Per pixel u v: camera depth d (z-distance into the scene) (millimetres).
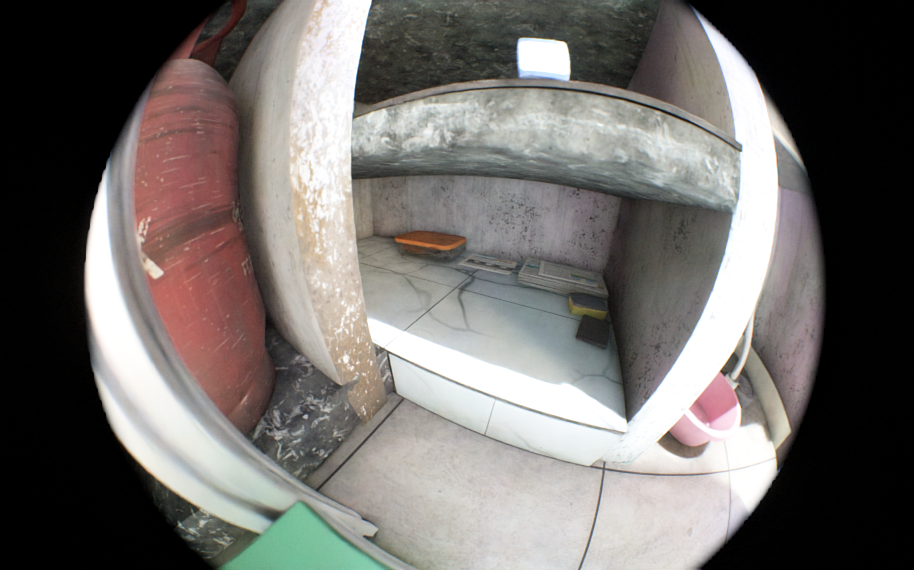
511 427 297
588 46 233
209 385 113
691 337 148
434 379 330
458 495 239
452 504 225
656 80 166
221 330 138
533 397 280
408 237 805
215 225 126
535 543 157
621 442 232
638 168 133
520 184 678
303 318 244
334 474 241
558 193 633
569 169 236
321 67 120
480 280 624
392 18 208
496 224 776
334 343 255
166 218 64
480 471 276
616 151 128
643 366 242
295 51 91
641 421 206
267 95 131
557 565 115
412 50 356
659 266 255
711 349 133
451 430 345
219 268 138
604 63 276
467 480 262
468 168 399
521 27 233
